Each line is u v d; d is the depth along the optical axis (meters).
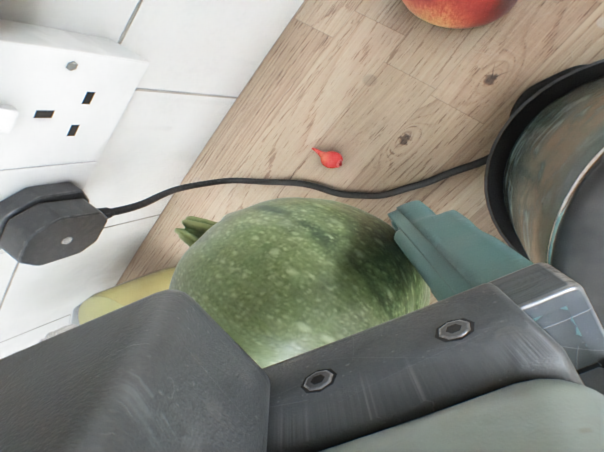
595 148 0.113
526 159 0.198
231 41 0.304
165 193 0.337
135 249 0.456
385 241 0.148
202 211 0.419
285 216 0.149
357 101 0.335
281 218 0.148
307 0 0.327
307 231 0.142
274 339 0.130
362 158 0.346
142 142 0.323
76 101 0.207
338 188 0.360
